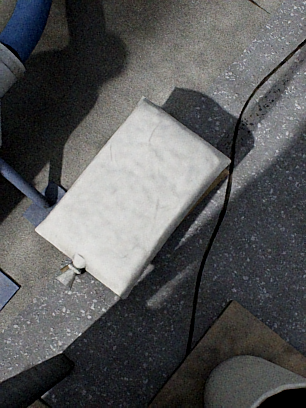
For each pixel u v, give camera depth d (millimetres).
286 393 1041
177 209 991
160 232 986
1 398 609
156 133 1007
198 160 1006
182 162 1000
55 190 1162
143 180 990
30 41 1027
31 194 1101
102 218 981
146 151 999
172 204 989
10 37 994
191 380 1070
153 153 999
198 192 1019
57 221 994
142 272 1031
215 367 1070
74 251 1002
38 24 1054
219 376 964
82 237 983
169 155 1002
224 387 866
